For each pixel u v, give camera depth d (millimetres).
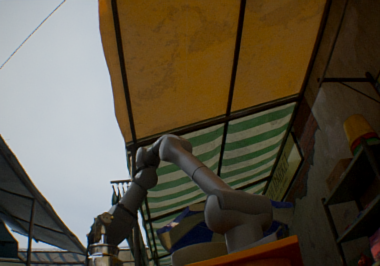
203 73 2610
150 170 1038
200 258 779
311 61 3043
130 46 2192
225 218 509
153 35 2161
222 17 2277
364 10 2029
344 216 2665
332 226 2253
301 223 3669
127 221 981
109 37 2079
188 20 2176
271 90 3185
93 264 753
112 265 762
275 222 3979
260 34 2534
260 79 2976
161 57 2334
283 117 3640
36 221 4337
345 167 2177
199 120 3140
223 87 2881
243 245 491
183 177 3660
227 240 520
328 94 2840
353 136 2029
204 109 2997
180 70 2493
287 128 3876
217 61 2579
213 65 2592
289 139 3815
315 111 3148
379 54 1966
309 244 3440
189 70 2526
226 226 513
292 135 3740
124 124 2769
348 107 2513
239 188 4521
